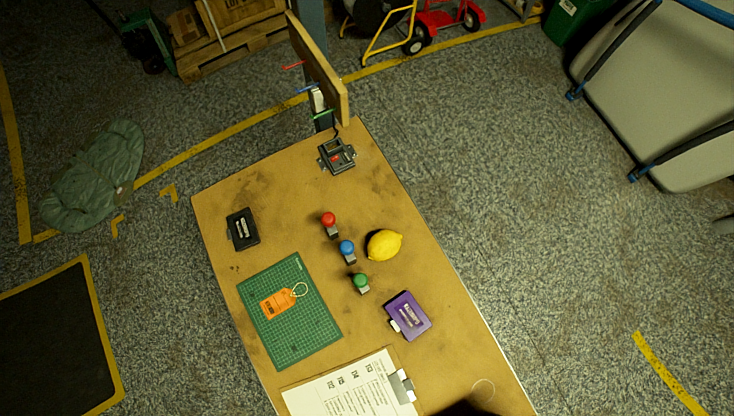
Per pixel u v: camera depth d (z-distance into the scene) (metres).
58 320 1.481
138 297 1.548
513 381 0.775
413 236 0.910
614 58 1.697
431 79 2.063
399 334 0.820
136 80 2.086
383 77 2.059
